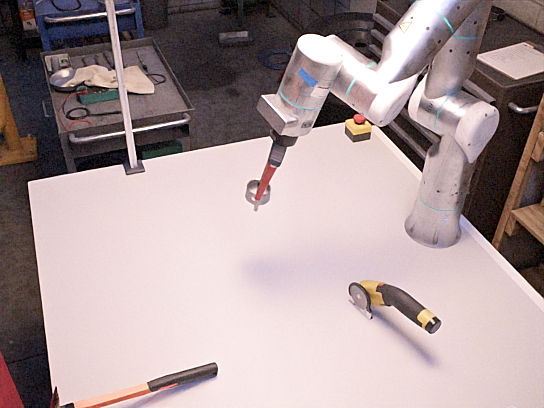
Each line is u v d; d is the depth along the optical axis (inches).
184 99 94.25
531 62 91.02
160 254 64.16
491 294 60.50
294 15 195.83
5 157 135.96
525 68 89.42
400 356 54.47
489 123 56.66
